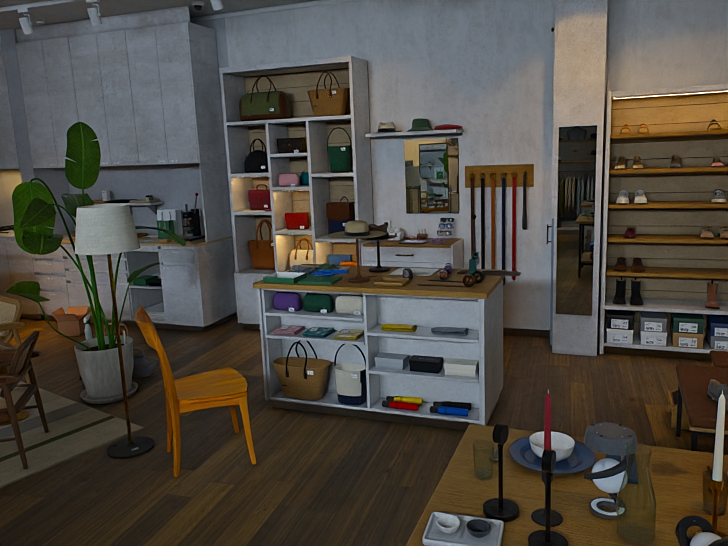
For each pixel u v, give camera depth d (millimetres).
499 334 4395
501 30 5607
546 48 5505
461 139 5908
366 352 4203
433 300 4185
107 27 6539
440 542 1665
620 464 1728
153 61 6385
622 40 5288
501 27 5603
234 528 3124
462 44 5747
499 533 1691
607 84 5388
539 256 5854
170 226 6899
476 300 4081
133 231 3770
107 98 6668
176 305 6631
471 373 4016
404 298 4255
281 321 4632
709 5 5030
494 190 5842
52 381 5322
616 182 5487
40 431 4331
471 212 5956
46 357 5981
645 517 1771
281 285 4292
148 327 3424
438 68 5862
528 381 4888
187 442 4081
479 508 1843
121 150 6730
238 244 6553
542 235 5809
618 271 5363
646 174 5392
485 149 5847
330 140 6356
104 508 3355
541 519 1764
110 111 6686
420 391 4341
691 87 4850
